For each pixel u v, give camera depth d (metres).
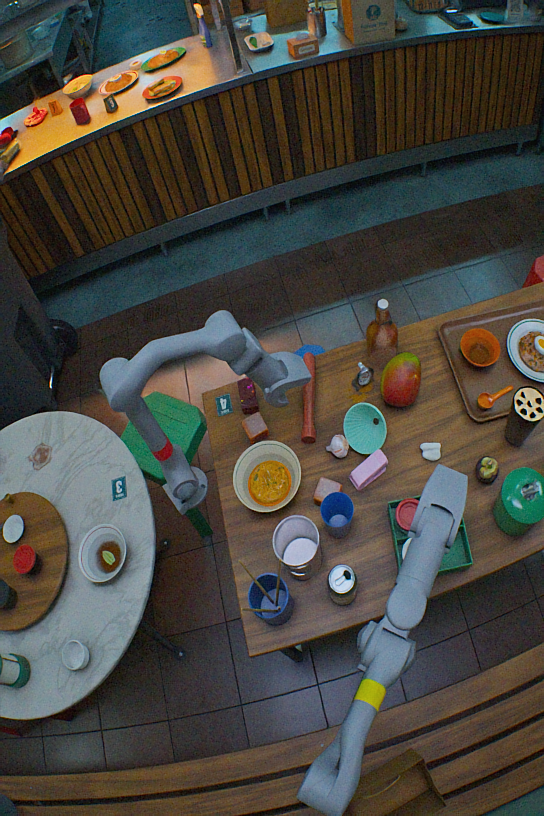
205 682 1.712
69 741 1.666
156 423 1.017
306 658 1.690
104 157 2.215
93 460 1.381
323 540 1.145
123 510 1.286
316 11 2.025
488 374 1.256
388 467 1.198
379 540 1.116
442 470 0.837
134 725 1.669
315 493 1.168
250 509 1.219
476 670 1.533
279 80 2.124
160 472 1.665
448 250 2.475
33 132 2.265
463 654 1.572
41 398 2.168
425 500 0.816
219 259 2.764
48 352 2.374
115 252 2.676
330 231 2.702
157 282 2.778
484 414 1.204
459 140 2.547
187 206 2.561
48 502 1.288
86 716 1.710
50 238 2.482
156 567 1.972
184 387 2.381
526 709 1.080
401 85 2.228
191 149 2.318
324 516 1.108
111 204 2.446
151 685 1.738
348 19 1.983
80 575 1.217
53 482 1.372
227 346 0.928
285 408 1.337
